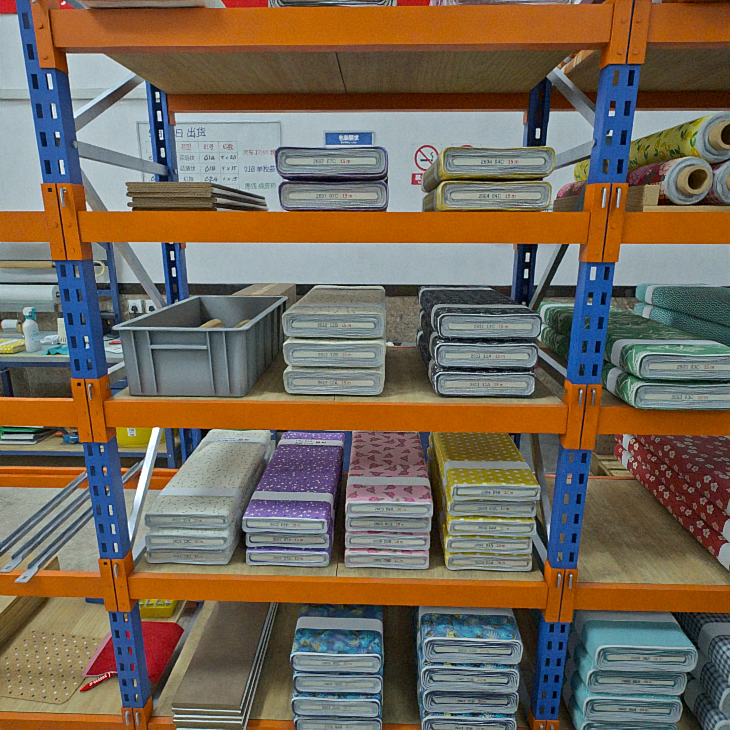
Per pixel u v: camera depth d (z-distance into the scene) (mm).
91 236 1044
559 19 919
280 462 1541
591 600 1232
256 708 1418
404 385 1259
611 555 1345
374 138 3305
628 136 965
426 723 1318
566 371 1229
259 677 1515
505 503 1236
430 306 1293
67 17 942
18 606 1697
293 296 3325
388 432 1650
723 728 1293
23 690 1469
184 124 3312
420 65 1197
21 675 1518
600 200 993
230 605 1675
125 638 1304
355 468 1399
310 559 1290
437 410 1119
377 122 3280
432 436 1651
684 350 1078
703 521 1388
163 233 1038
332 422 1133
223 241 1039
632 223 1005
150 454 1444
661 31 919
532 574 1271
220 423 1142
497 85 1365
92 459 1175
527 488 1216
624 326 1320
